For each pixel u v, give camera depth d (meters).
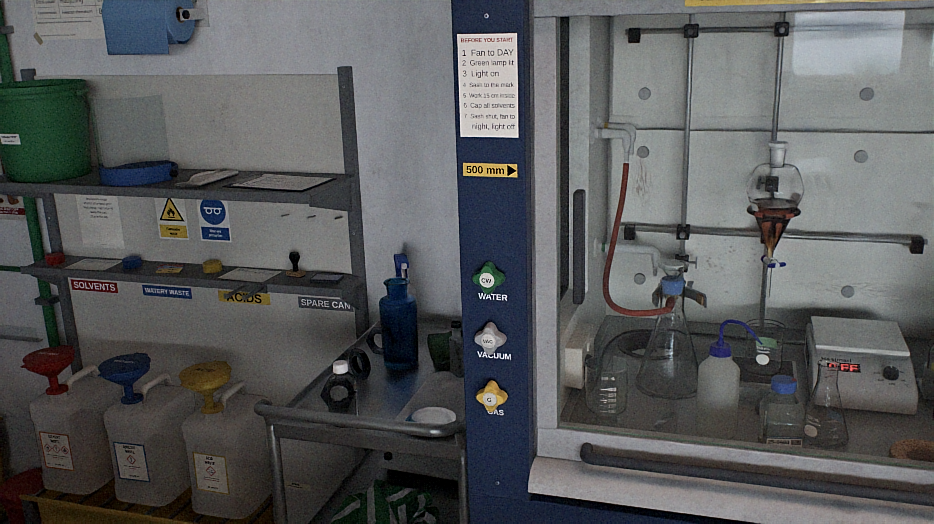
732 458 1.421
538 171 1.380
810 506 1.367
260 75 2.379
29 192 2.621
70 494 2.829
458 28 1.308
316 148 2.392
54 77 2.574
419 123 2.303
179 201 2.568
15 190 2.382
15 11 2.568
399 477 2.273
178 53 2.451
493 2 1.282
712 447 1.426
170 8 2.266
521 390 1.447
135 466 2.560
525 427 1.465
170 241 2.618
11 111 2.327
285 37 2.344
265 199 2.164
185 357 2.725
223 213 2.536
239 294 2.599
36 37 2.570
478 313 1.431
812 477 1.391
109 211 2.650
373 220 2.421
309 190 2.195
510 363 1.439
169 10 2.262
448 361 2.166
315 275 2.436
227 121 2.448
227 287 2.427
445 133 2.290
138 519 2.587
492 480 1.512
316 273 2.482
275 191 2.196
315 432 1.808
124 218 2.643
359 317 2.482
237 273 2.503
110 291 2.736
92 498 2.874
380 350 2.218
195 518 2.520
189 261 2.619
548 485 1.476
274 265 2.536
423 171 2.337
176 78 2.457
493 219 1.377
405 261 2.235
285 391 2.651
